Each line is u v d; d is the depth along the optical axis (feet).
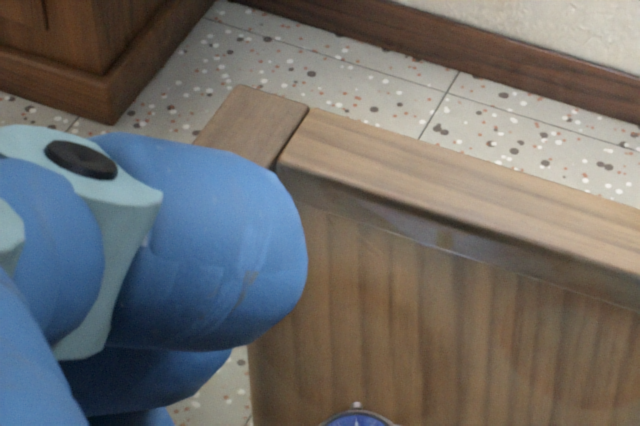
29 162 0.308
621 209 2.536
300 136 2.565
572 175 6.861
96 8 6.388
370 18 7.158
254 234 0.344
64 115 6.765
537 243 2.472
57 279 0.293
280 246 0.349
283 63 7.127
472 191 2.526
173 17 6.971
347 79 7.103
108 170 0.321
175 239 0.329
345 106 6.988
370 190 2.508
